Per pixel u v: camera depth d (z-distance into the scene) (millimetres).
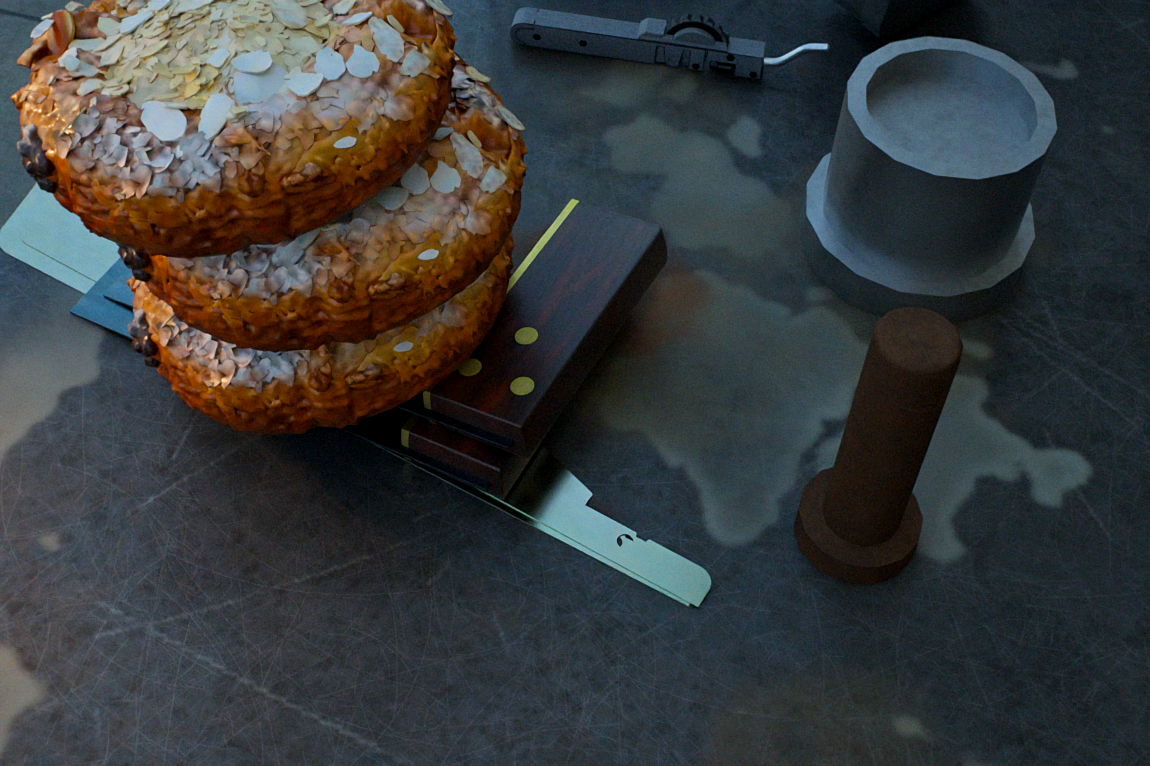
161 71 472
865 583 551
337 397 529
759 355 615
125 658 525
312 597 541
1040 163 586
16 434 580
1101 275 647
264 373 525
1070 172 685
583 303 575
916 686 528
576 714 517
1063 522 571
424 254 496
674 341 618
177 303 507
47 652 525
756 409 598
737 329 623
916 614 545
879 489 520
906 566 557
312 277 491
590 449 584
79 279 627
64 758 502
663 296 632
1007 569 558
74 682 519
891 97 617
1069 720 522
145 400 592
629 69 718
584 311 573
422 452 567
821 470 567
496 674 525
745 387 605
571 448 584
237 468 574
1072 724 521
